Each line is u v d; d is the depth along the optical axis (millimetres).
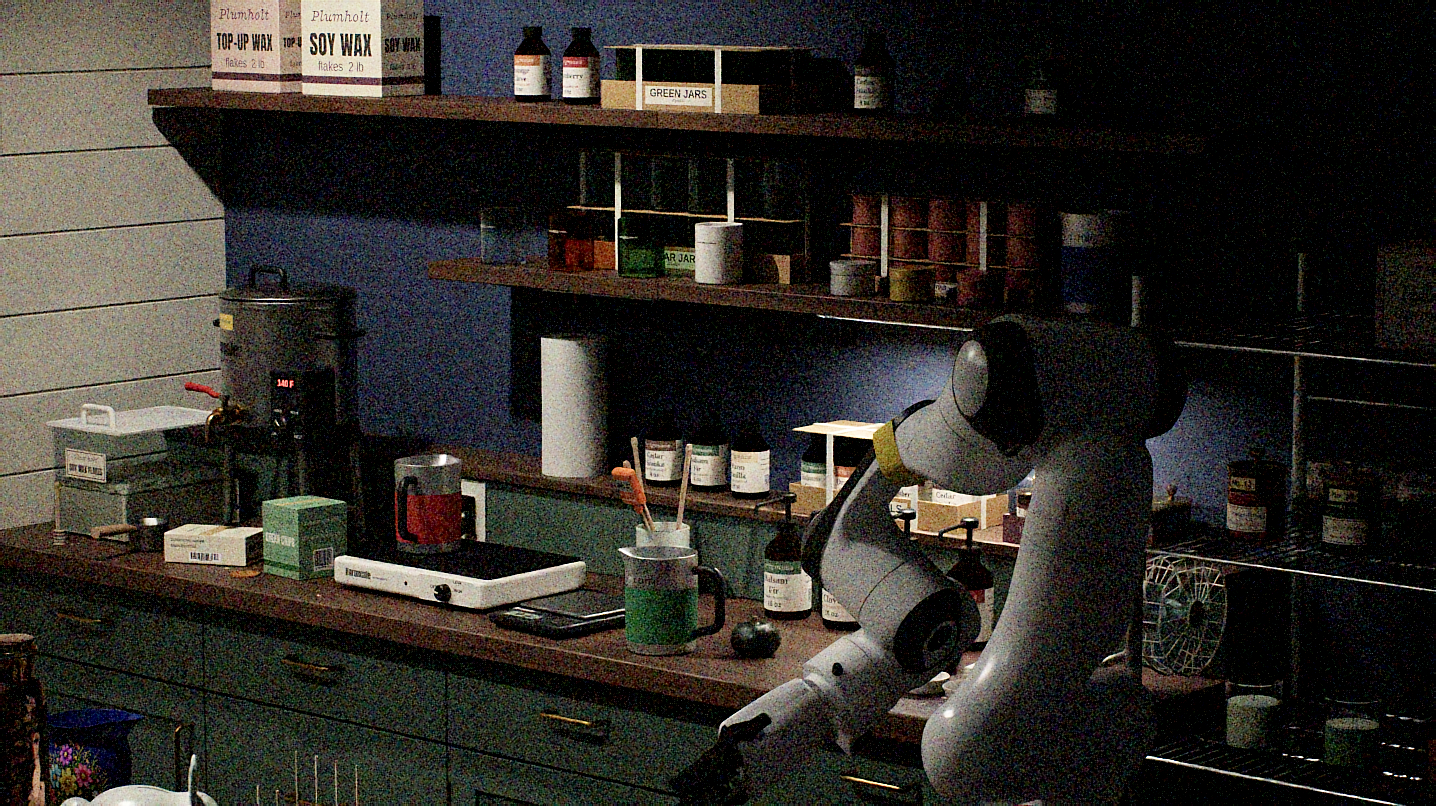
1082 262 4684
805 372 5252
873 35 4946
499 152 5646
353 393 5536
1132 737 2984
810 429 5082
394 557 5224
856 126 4871
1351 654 4651
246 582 5320
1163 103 4754
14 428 5812
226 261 6146
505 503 5515
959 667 4688
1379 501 4242
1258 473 4315
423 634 5002
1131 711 2986
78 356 5905
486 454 5684
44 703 3503
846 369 5196
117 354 5972
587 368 5415
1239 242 4696
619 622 4954
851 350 5185
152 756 5570
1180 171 4736
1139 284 4256
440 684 5071
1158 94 4758
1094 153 4842
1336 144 4575
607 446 5480
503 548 5301
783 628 4957
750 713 3230
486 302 5707
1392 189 4526
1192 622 4483
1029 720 2890
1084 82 4840
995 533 4915
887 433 3155
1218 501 4769
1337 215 4587
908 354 5112
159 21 5973
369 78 5607
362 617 5088
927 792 4462
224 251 6143
